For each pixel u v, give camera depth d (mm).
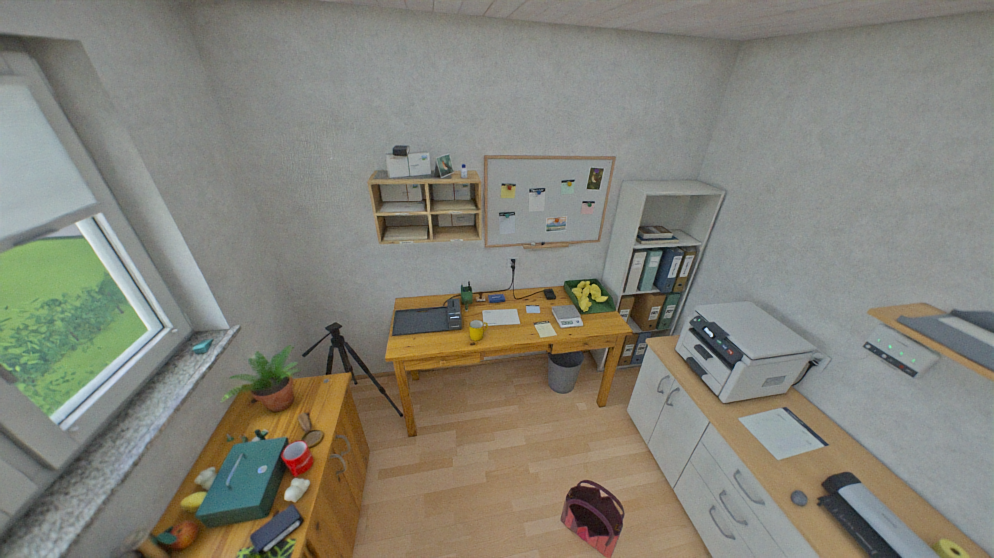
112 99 1063
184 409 1253
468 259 2279
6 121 877
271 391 1429
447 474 2018
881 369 1404
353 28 1539
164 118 1261
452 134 1856
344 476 1569
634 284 2333
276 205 1856
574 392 2605
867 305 1435
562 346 2070
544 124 1930
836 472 1363
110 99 1057
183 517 1120
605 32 1756
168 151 1268
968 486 1187
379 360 2570
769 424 1546
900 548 1089
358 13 1515
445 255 2228
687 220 2389
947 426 1227
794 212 1705
